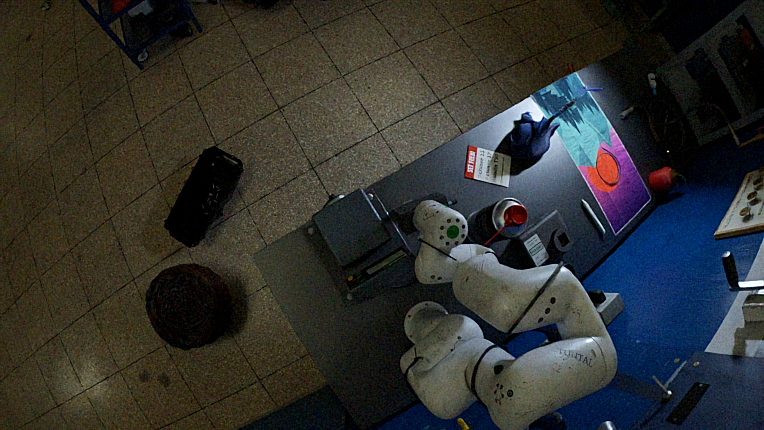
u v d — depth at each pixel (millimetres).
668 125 1030
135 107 1777
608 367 341
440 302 930
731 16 678
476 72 1966
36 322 1473
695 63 1143
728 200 652
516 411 324
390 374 886
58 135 1703
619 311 667
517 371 347
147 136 1752
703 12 1625
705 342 373
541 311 405
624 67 1142
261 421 1406
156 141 1751
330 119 1843
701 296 476
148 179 1710
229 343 1601
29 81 1749
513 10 2094
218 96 1823
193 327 1356
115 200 1672
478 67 1974
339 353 887
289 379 1594
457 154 1008
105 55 1826
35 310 1487
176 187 1716
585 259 983
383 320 911
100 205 1658
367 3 2004
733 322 345
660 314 543
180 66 1842
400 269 744
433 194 832
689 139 1119
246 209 1727
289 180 1769
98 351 1507
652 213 1038
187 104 1802
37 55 1793
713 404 248
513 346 894
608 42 2139
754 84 816
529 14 2102
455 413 493
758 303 289
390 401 872
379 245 818
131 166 1714
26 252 1545
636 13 2265
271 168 1773
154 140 1751
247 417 1536
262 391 1570
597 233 1001
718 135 1030
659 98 1136
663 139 1099
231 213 1717
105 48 1836
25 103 1716
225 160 1683
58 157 1678
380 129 1853
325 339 891
